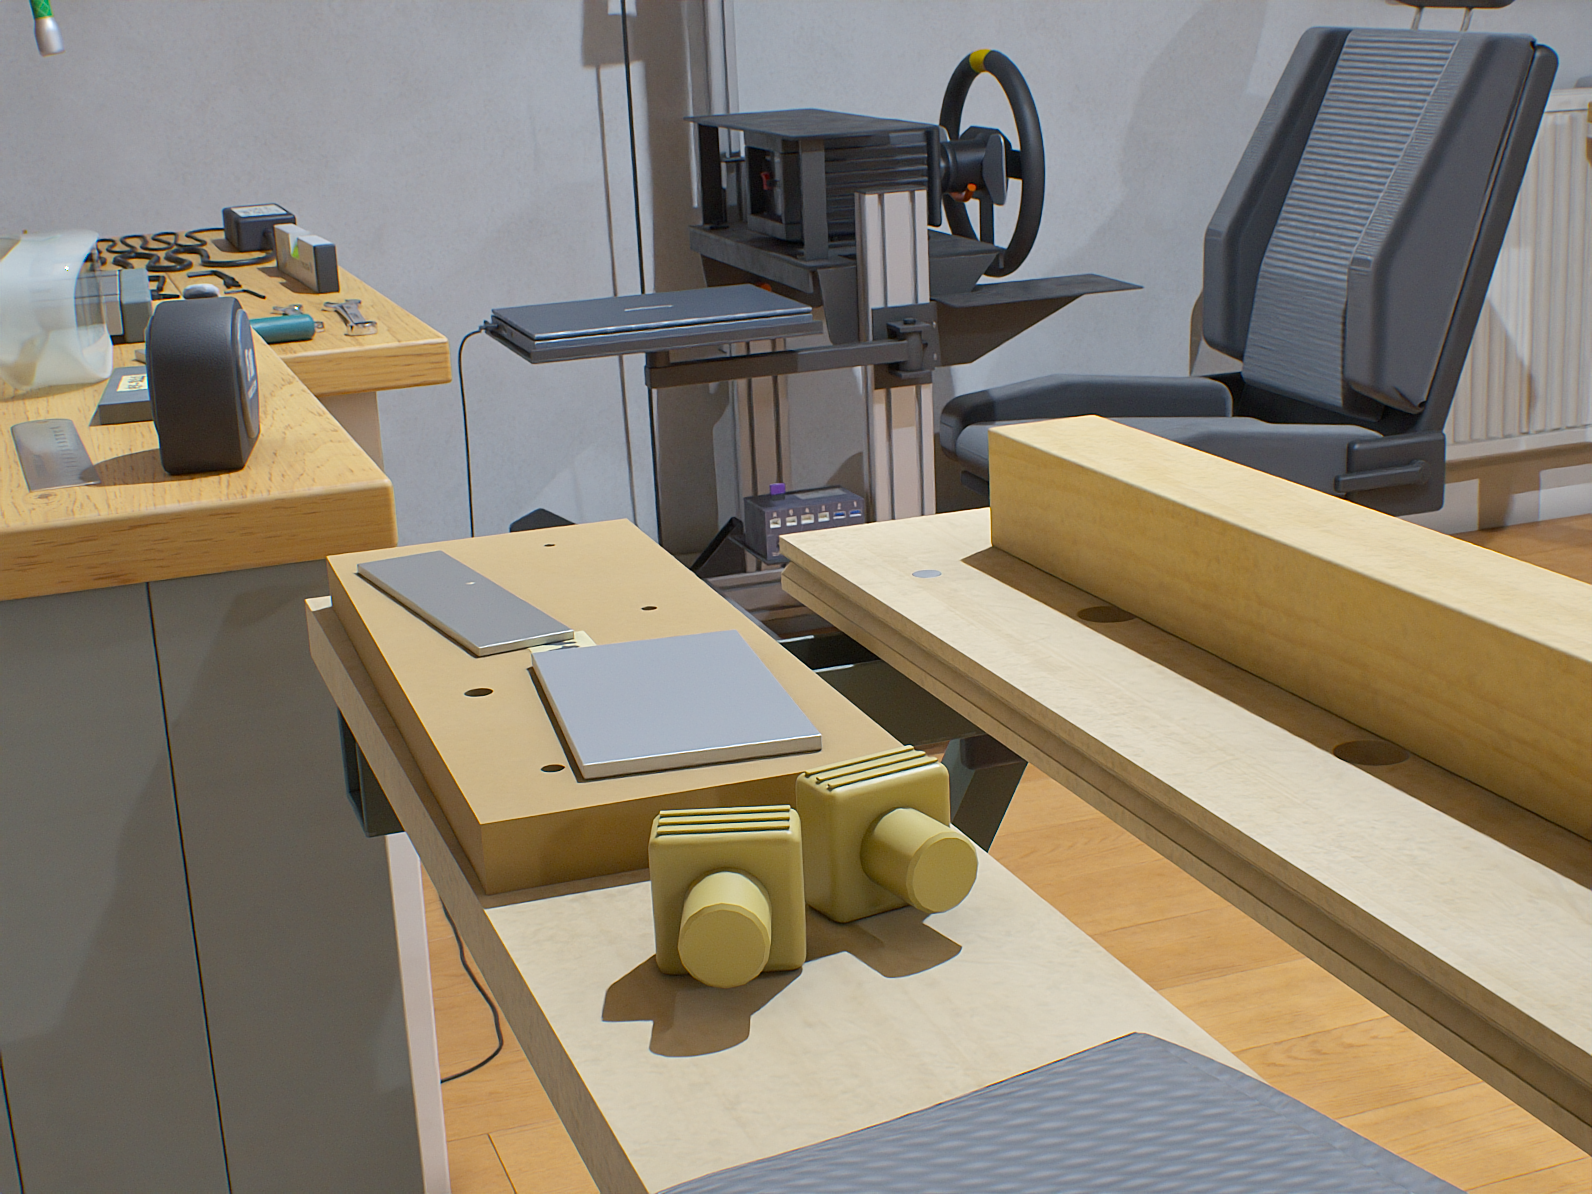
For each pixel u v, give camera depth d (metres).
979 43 3.365
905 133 2.882
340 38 3.046
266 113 3.036
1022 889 0.509
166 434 0.901
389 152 3.106
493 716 0.592
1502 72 2.957
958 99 3.058
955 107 3.069
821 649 0.793
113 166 2.984
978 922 0.493
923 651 0.729
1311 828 0.536
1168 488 0.696
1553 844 0.519
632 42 3.185
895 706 0.764
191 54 2.984
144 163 2.997
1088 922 2.369
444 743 0.573
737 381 3.221
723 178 3.146
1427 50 3.104
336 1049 0.948
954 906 0.483
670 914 0.468
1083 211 3.491
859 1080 0.425
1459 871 0.506
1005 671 0.668
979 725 0.683
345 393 1.630
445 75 3.106
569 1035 0.449
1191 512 0.672
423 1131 1.853
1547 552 3.712
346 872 0.931
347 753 0.742
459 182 3.149
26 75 2.919
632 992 0.467
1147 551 0.701
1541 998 0.443
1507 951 0.465
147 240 2.430
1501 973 0.455
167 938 0.911
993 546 0.812
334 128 3.072
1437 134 2.967
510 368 3.239
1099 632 0.702
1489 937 0.472
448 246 3.166
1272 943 2.295
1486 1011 0.450
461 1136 1.988
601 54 3.174
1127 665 0.667
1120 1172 0.378
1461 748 0.560
